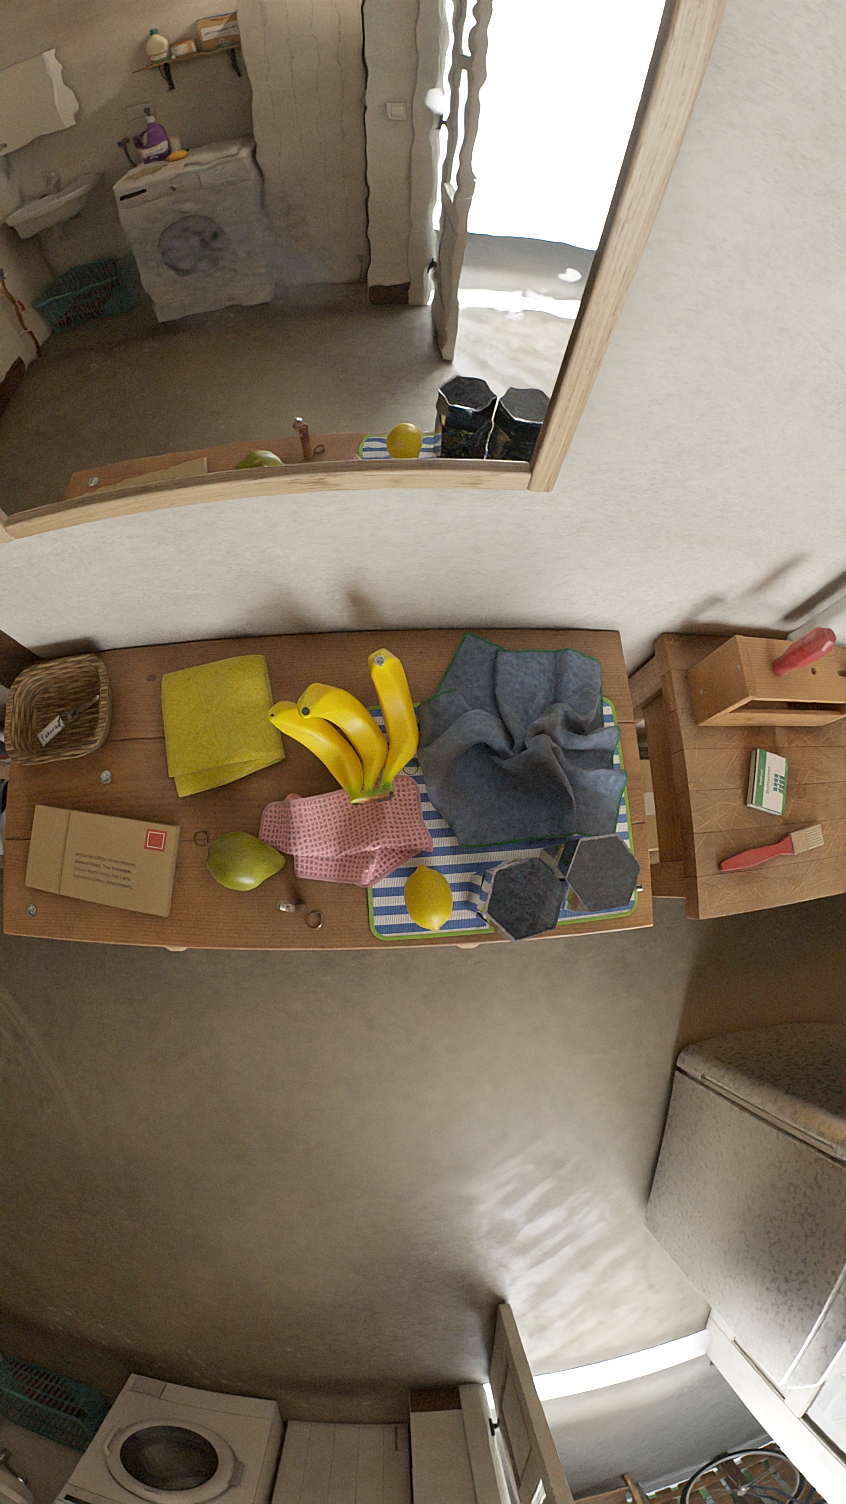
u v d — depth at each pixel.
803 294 0.178
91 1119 1.291
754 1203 0.783
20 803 0.637
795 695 0.547
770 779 0.637
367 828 0.615
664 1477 0.775
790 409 0.280
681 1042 1.363
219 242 0.175
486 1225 1.247
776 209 0.127
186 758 0.628
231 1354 1.098
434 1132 1.315
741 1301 0.649
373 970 1.410
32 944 1.398
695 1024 1.374
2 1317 1.036
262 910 0.617
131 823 0.622
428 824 0.637
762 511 0.411
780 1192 0.720
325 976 1.405
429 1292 1.189
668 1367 1.051
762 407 0.286
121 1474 0.454
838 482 0.344
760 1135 0.860
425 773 0.616
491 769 0.643
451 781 0.633
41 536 0.419
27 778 0.644
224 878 0.568
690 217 0.155
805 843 0.623
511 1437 0.713
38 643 0.636
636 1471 0.827
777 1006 1.377
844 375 0.229
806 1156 0.695
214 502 0.419
